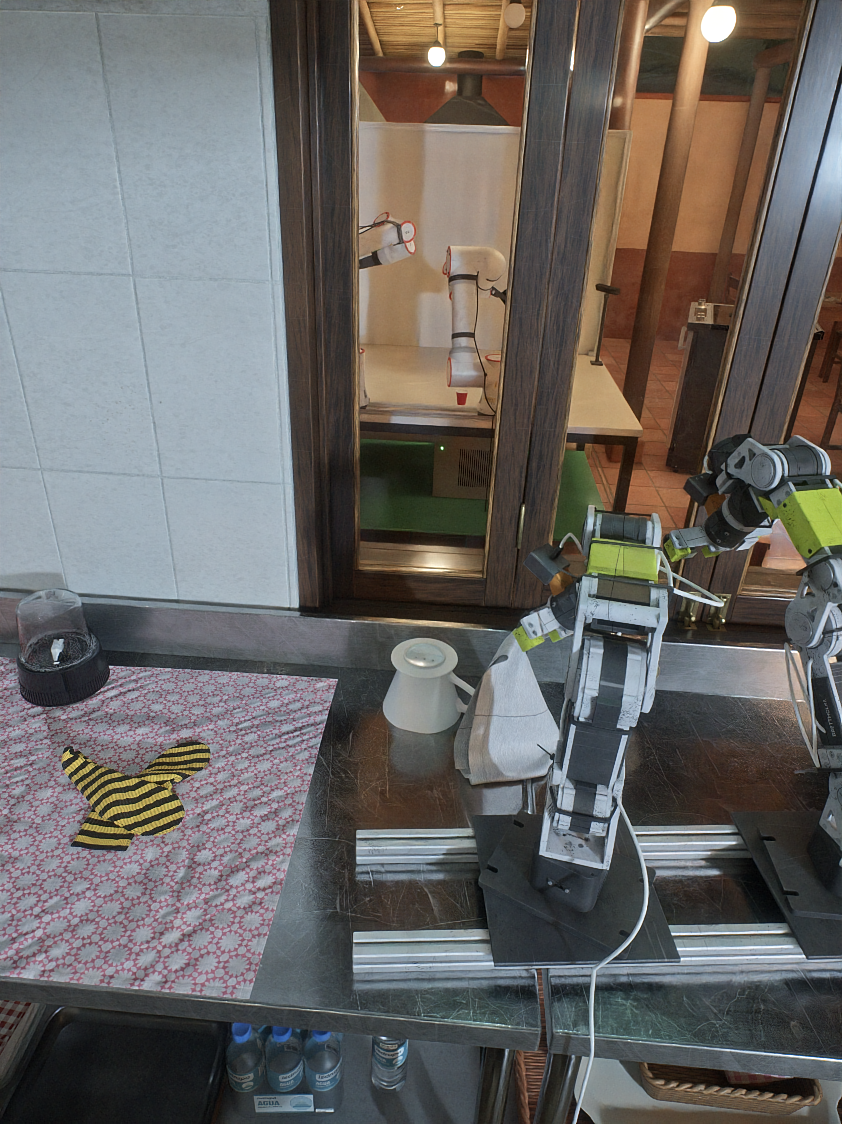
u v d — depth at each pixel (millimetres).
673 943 822
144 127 962
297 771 1080
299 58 925
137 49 922
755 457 932
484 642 1257
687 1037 769
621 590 702
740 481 1003
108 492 1218
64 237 1034
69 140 976
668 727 1192
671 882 934
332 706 1211
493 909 852
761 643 1235
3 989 807
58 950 829
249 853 952
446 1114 1316
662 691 1273
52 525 1259
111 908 877
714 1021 784
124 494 1218
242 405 1130
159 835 972
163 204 1004
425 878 928
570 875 826
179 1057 1353
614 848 933
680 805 1048
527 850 915
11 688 1223
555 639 939
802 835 949
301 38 929
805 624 878
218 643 1300
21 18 915
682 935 840
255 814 1008
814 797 1069
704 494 1055
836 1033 777
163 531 1245
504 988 808
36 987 800
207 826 988
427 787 1062
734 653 1229
